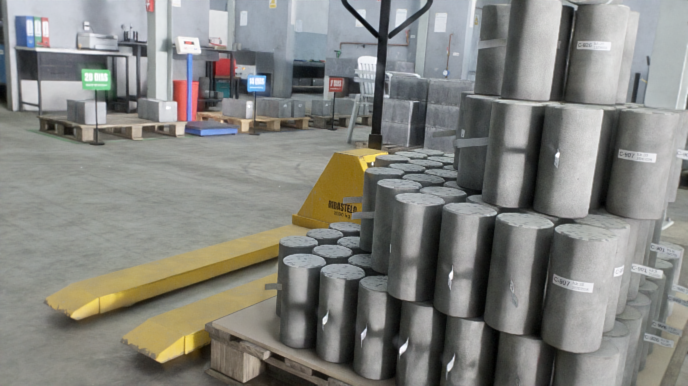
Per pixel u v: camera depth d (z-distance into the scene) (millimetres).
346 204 2557
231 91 8758
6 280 2108
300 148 5696
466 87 4749
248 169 4469
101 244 2557
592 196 1194
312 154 5380
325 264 1407
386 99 5252
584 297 1003
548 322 1048
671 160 1209
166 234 2756
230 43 13326
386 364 1286
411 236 1175
